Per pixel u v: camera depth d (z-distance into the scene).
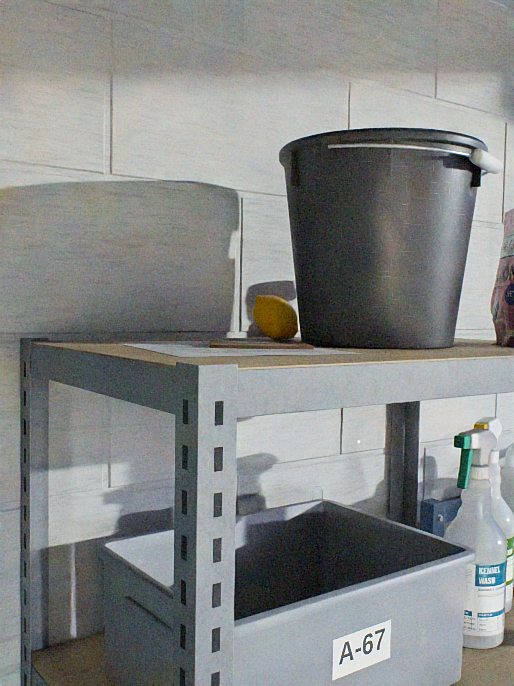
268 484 1.202
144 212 1.042
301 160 0.913
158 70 1.043
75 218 0.983
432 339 0.905
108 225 1.011
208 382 0.575
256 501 1.190
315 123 1.217
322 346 0.932
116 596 0.875
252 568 1.051
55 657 0.958
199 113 1.086
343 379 0.663
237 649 0.696
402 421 1.373
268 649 0.719
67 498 1.002
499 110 1.500
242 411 0.599
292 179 0.922
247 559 1.045
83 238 0.991
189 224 1.087
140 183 1.039
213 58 1.095
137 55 1.022
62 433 0.989
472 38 1.438
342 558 1.096
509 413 1.580
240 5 1.121
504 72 1.503
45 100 0.950
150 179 1.047
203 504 0.579
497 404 1.553
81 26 0.973
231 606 0.601
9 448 0.948
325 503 1.125
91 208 0.995
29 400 0.918
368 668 0.809
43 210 0.957
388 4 1.300
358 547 1.068
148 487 1.074
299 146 0.903
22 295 0.947
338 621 0.775
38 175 0.950
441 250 0.886
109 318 1.020
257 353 0.760
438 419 1.443
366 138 0.847
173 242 1.073
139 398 0.663
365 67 1.276
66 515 1.000
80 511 1.011
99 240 1.005
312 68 1.210
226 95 1.112
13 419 0.949
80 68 0.975
